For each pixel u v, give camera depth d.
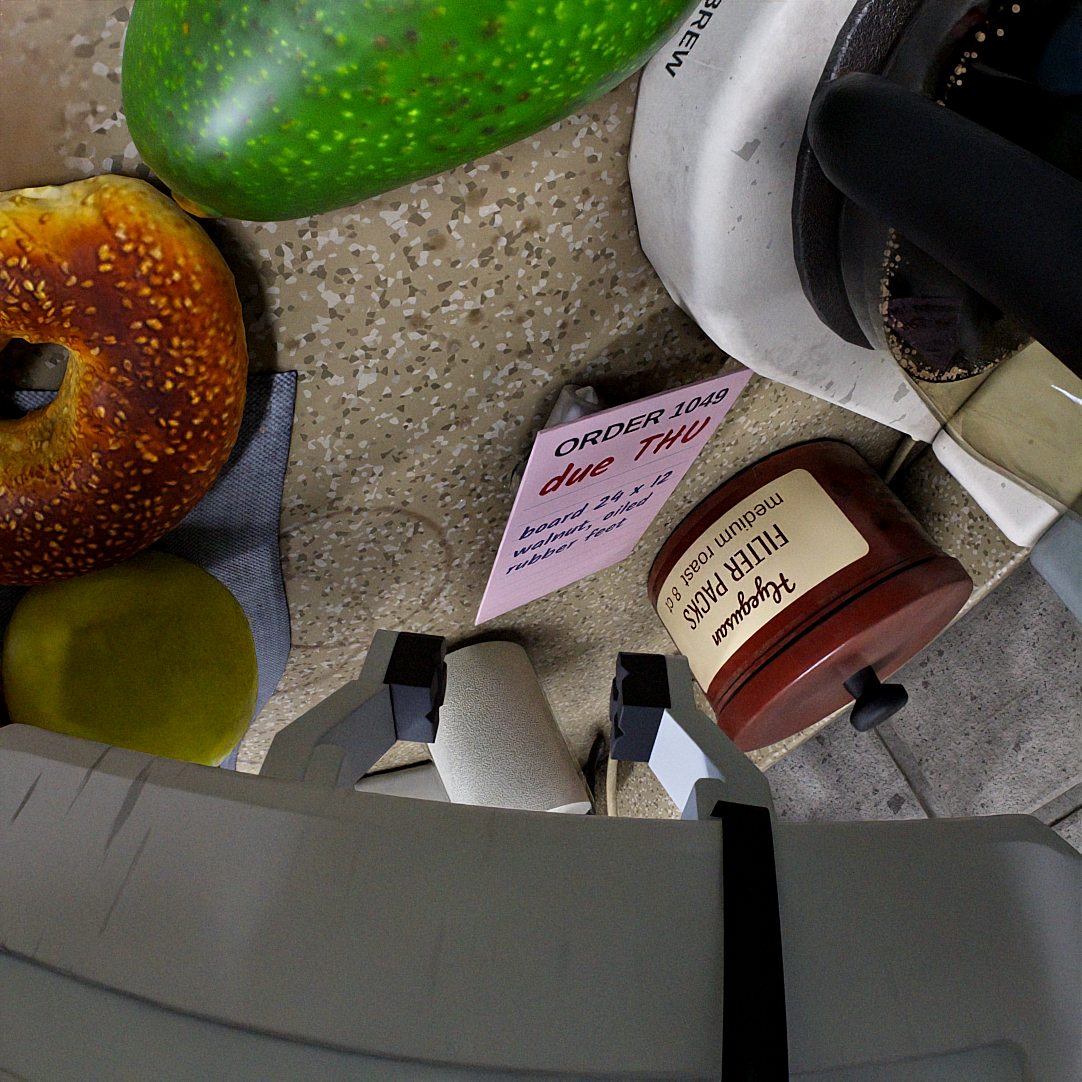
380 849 0.086
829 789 0.404
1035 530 0.208
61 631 0.131
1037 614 0.306
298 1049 0.064
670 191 0.129
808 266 0.140
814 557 0.250
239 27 0.057
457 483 0.216
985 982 0.069
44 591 0.137
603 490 0.210
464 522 0.233
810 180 0.120
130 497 0.130
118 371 0.112
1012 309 0.057
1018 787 0.305
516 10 0.058
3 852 0.075
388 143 0.074
